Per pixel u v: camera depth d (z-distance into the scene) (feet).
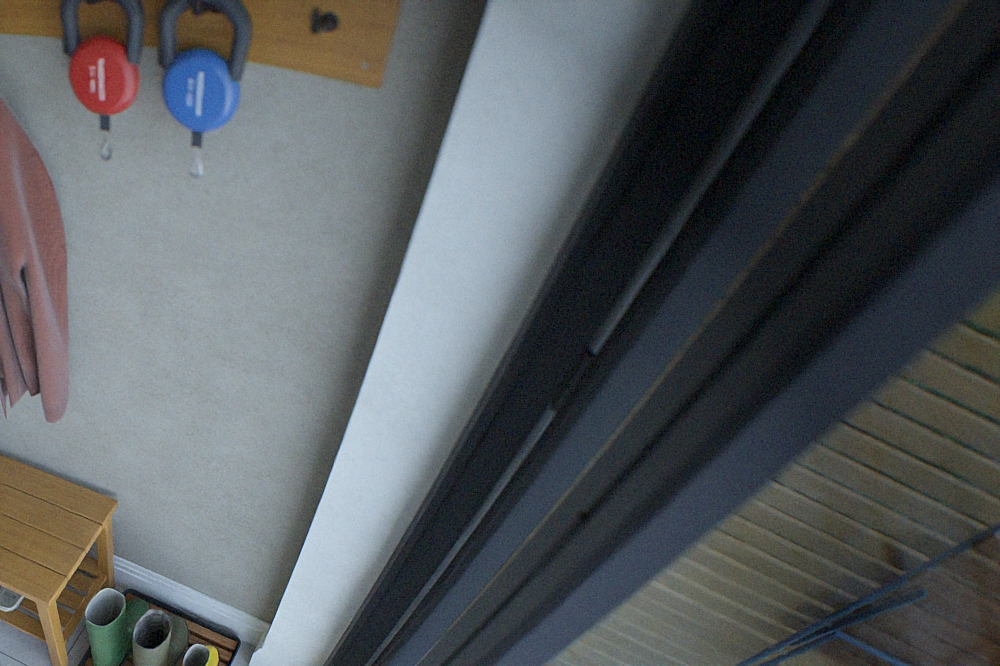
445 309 2.553
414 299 2.597
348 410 3.669
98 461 5.390
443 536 3.490
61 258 3.600
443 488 3.160
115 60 2.344
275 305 3.329
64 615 6.213
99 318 4.048
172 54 2.252
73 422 5.114
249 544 5.291
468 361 2.695
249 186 2.810
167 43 2.212
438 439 3.148
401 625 4.612
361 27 1.956
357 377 3.442
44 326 3.707
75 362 4.515
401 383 3.001
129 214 3.269
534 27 1.557
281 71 2.281
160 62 2.302
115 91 2.467
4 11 2.484
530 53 1.621
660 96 1.412
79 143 3.015
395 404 3.124
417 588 3.971
